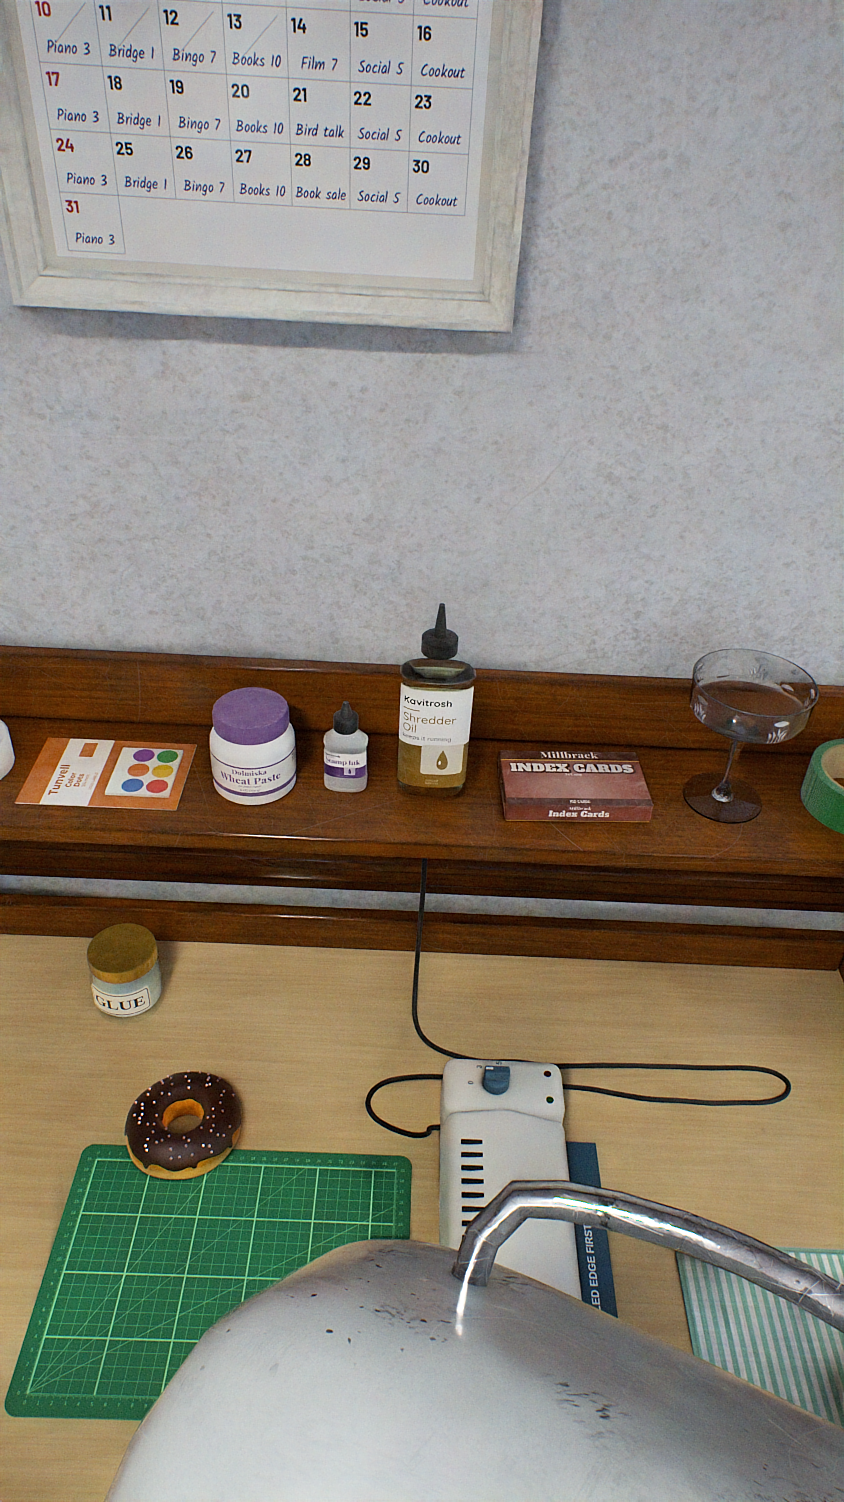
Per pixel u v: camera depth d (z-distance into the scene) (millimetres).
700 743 982
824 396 830
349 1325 184
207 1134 927
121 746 949
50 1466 762
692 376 822
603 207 752
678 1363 218
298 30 672
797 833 898
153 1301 852
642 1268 895
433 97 693
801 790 940
